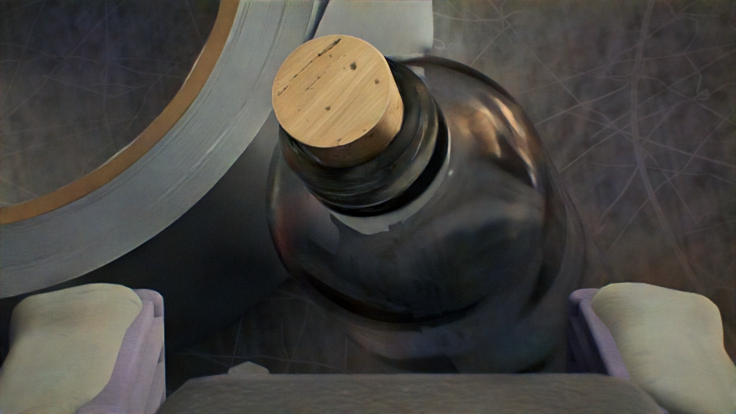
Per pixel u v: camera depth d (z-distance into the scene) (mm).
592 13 371
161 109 386
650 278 353
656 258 354
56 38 397
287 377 96
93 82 392
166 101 387
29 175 389
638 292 194
